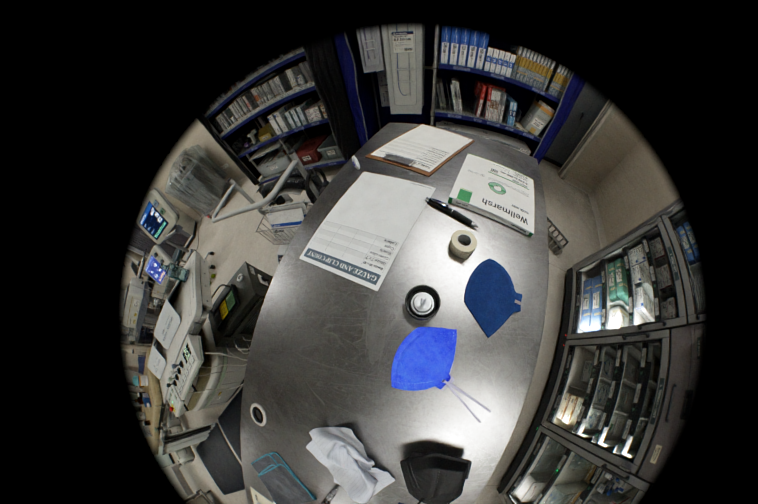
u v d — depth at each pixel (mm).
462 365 292
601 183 1133
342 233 336
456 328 302
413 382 281
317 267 326
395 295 313
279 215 624
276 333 305
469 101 851
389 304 311
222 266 1317
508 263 322
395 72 450
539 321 301
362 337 302
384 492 249
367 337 302
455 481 207
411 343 296
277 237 676
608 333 626
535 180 371
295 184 543
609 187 999
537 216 344
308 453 263
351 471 246
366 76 587
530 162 390
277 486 233
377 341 300
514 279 316
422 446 268
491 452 261
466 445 266
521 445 1004
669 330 233
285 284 322
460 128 954
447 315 306
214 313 716
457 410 279
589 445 461
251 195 1503
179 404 341
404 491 249
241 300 768
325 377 291
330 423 276
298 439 268
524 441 1009
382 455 265
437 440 270
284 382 288
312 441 265
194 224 1455
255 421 264
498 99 546
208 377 700
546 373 1095
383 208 345
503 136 950
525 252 326
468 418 275
